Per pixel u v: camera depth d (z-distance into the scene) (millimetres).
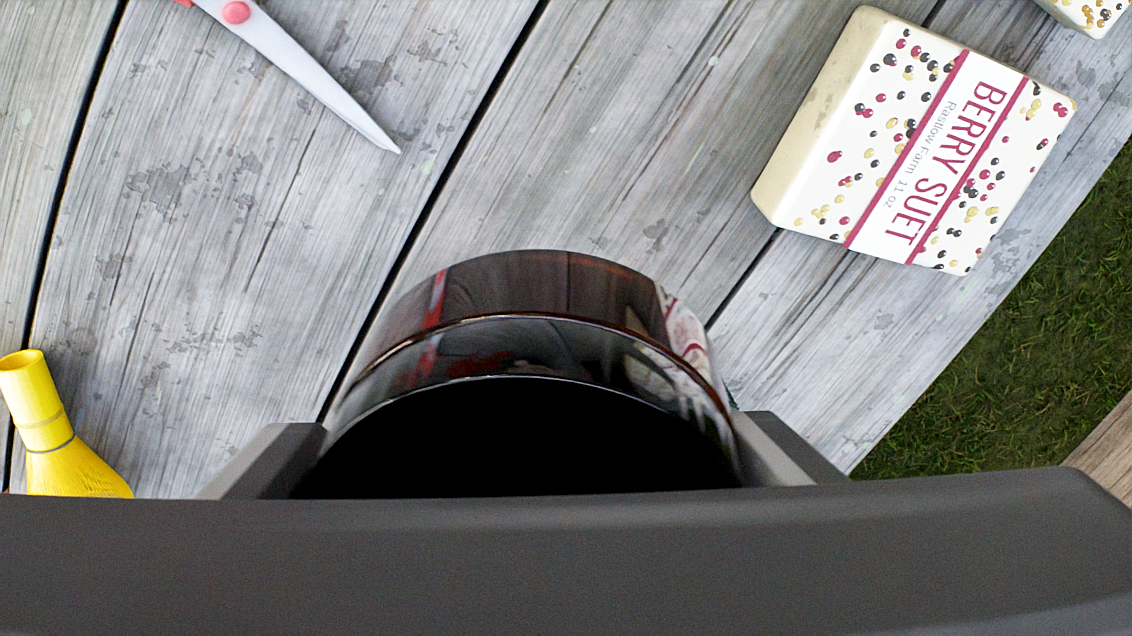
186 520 66
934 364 536
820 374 525
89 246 401
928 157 405
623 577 58
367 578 58
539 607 55
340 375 486
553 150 413
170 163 384
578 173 422
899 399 550
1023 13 401
